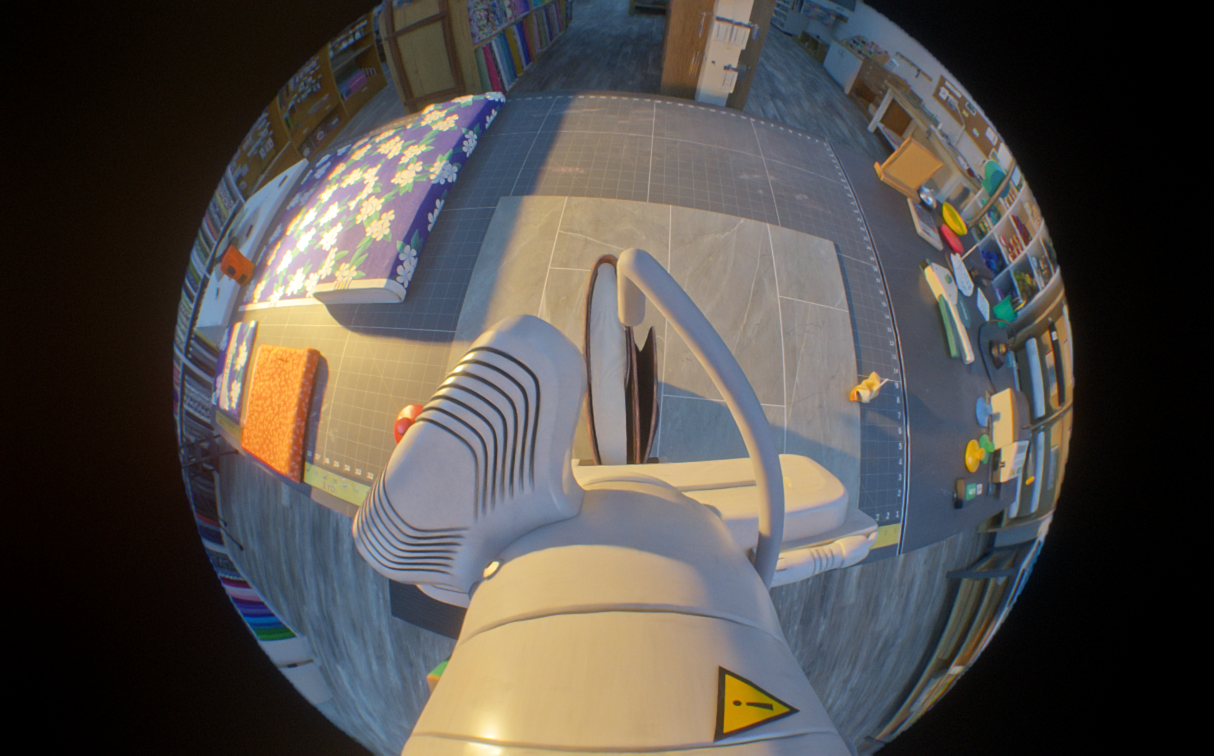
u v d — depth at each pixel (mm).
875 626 1114
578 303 481
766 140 624
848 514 123
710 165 579
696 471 164
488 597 55
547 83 2064
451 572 75
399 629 1052
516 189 542
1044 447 723
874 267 540
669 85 1822
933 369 490
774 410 452
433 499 73
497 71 1680
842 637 1111
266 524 1072
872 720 813
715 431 442
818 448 440
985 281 586
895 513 417
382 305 474
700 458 432
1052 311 537
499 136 590
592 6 3223
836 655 1080
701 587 51
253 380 416
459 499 74
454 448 72
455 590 112
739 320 485
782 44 3044
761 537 88
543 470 74
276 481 1166
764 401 455
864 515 118
